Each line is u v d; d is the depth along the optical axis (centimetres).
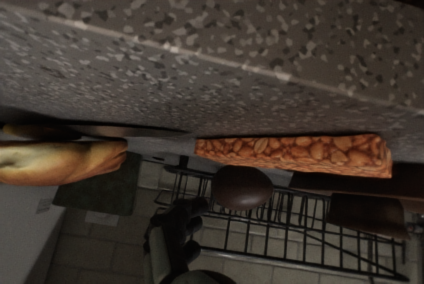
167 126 16.0
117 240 60.6
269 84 7.2
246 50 6.6
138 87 9.5
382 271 70.2
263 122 11.1
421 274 64.5
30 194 40.4
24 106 18.5
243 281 63.5
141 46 6.3
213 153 15.9
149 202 63.4
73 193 41.5
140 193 63.4
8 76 11.4
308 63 6.8
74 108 15.8
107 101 12.5
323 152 10.7
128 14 6.2
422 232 65.7
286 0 7.1
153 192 64.0
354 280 68.3
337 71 6.9
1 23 6.5
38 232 45.8
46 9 5.9
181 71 7.4
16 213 37.8
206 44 6.4
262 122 11.1
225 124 12.7
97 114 16.4
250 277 63.9
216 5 6.7
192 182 66.2
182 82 8.2
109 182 43.3
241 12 6.8
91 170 23.7
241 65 6.5
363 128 9.4
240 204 25.7
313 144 11.1
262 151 13.1
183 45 6.3
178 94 9.5
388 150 10.7
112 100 12.1
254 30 6.7
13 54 8.5
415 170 13.3
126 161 44.9
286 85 7.0
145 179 64.3
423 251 65.4
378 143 9.4
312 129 10.8
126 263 59.8
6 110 22.4
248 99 8.7
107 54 7.2
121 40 6.2
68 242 58.6
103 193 42.6
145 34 6.2
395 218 18.6
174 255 10.3
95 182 42.7
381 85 7.1
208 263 62.9
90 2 6.1
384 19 7.6
